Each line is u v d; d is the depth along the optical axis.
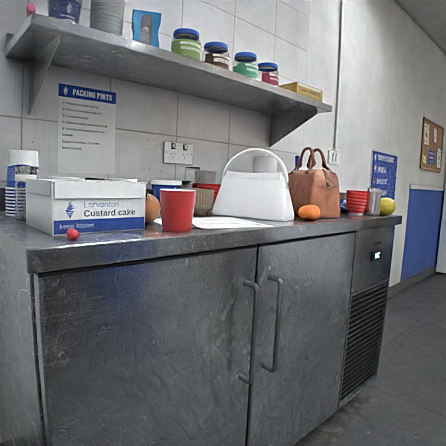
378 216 1.431
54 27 0.809
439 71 3.703
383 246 1.493
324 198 1.209
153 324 0.724
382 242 1.480
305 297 1.108
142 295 0.699
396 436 1.390
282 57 1.872
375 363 1.637
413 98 3.222
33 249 0.529
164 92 1.404
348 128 2.430
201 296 0.807
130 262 0.672
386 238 1.506
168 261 0.733
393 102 2.912
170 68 1.123
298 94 1.495
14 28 1.001
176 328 0.767
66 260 0.567
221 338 0.868
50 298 0.573
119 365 0.678
